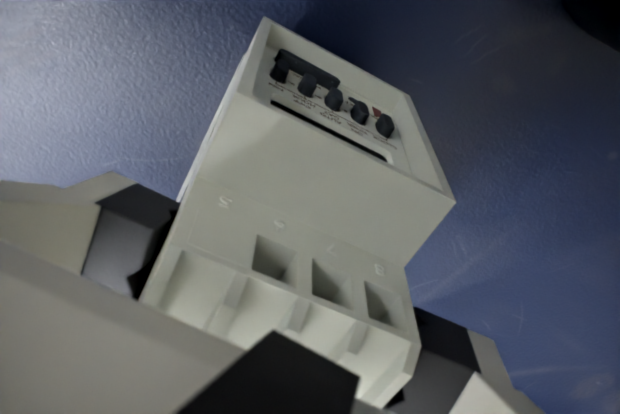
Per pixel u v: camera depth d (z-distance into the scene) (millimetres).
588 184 156
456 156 150
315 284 78
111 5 126
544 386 206
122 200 79
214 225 70
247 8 127
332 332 70
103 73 136
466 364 76
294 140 74
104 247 77
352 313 70
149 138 146
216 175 77
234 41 131
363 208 80
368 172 77
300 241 77
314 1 126
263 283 66
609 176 155
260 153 75
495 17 129
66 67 135
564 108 143
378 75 136
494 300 182
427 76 137
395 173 77
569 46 134
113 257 77
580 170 153
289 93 94
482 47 133
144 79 137
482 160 151
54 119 142
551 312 186
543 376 203
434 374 76
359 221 81
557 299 183
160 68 135
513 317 187
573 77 138
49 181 153
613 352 197
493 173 153
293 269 73
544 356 198
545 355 197
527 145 149
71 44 131
